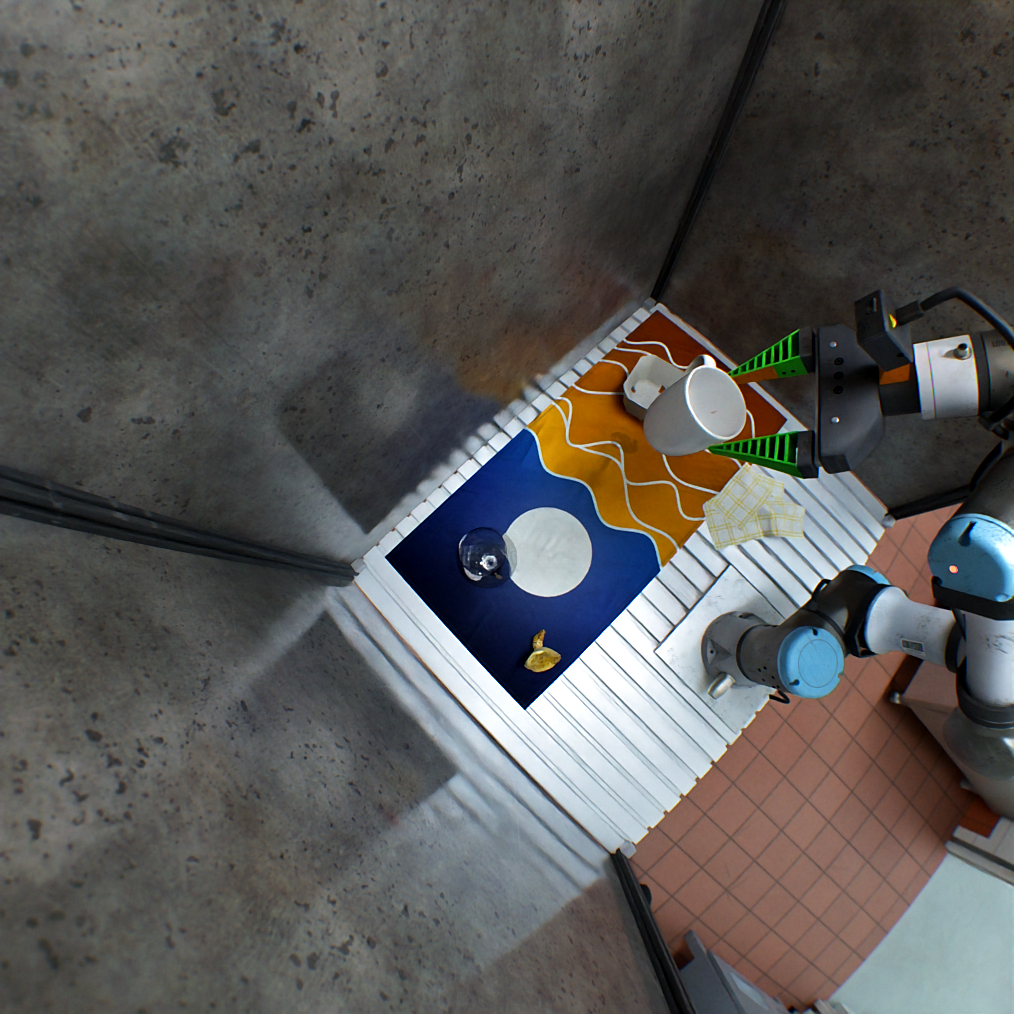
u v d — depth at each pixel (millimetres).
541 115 258
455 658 652
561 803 588
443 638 660
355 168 204
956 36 179
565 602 664
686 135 402
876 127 301
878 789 1160
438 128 217
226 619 296
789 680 423
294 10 117
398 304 322
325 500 469
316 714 301
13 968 52
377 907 185
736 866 1144
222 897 126
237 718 225
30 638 137
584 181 357
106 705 152
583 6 193
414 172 233
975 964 878
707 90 351
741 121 411
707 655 601
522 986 199
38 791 98
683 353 763
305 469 396
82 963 68
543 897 320
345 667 412
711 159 475
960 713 244
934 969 911
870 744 1206
